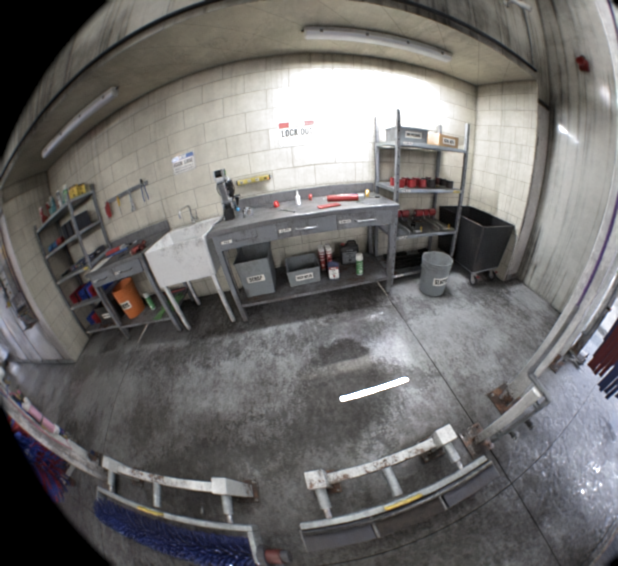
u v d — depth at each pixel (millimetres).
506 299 1987
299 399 1206
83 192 785
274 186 1805
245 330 1703
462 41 792
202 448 808
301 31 755
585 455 529
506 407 1034
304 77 1296
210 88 1053
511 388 1001
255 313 1894
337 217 1550
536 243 1942
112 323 1390
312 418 1100
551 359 738
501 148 1769
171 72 682
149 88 703
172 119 1058
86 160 682
